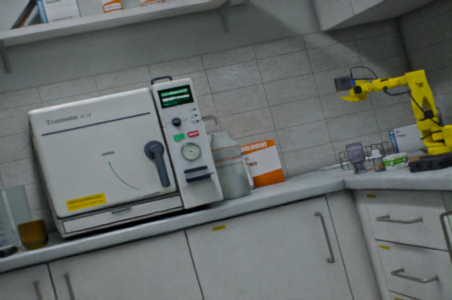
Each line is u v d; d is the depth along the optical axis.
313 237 2.523
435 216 2.063
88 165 2.386
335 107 3.178
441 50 2.990
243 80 3.101
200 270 2.442
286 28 3.153
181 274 2.429
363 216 2.520
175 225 2.405
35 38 2.875
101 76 2.984
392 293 2.463
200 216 2.423
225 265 2.459
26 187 2.912
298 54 3.153
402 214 2.247
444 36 2.945
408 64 3.252
